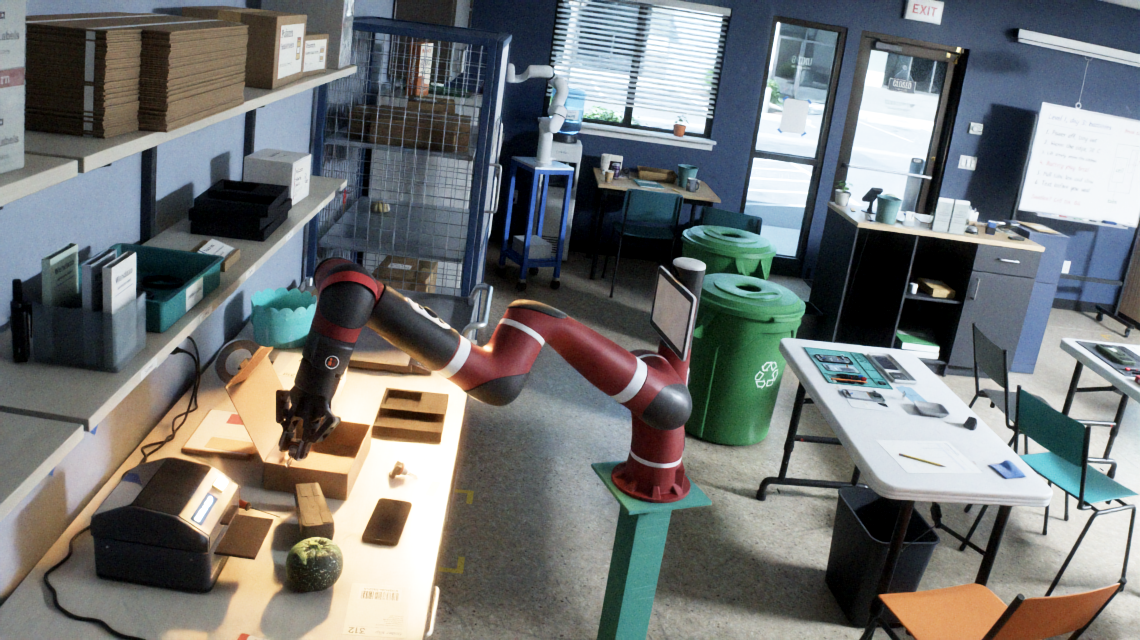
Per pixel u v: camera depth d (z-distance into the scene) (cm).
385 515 174.1
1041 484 261.0
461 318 311.8
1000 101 723.3
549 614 286.5
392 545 165.7
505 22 687.9
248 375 175.7
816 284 591.3
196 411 204.2
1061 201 698.5
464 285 336.6
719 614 297.7
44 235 139.8
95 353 120.4
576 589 301.7
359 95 385.7
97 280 118.9
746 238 534.1
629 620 234.1
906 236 549.5
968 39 708.8
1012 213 698.7
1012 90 721.4
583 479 377.1
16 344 115.3
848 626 298.2
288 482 177.2
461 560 308.7
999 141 732.1
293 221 208.6
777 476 402.0
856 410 301.6
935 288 551.7
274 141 274.5
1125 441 489.0
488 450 390.3
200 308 147.6
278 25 174.8
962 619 235.6
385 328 166.0
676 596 305.0
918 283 571.0
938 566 341.6
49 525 149.5
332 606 146.1
